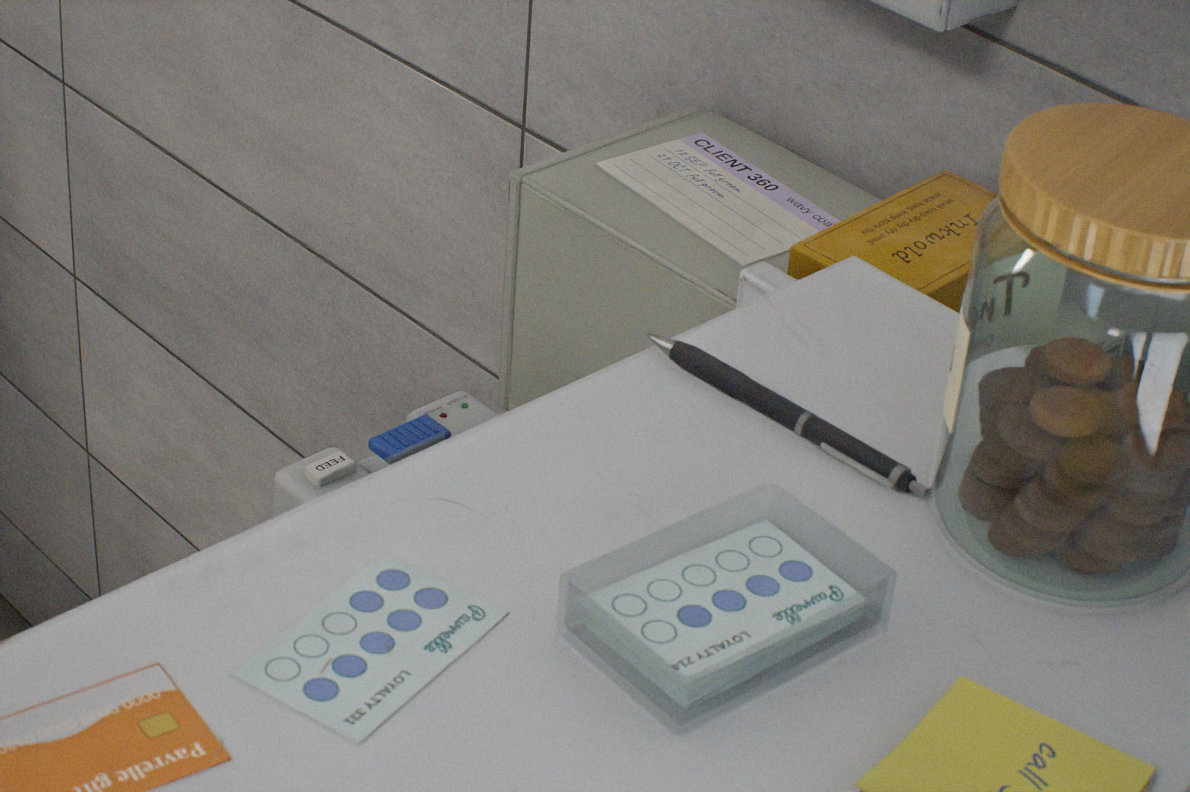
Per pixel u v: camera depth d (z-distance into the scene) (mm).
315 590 762
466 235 1487
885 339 922
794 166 1186
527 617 756
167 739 692
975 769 690
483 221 1467
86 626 737
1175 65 999
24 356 2132
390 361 1616
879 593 778
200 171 1735
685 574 755
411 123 1491
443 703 717
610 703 722
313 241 1640
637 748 704
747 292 1014
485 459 833
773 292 949
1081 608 776
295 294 1687
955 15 1025
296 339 1710
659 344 896
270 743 695
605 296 1138
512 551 787
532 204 1158
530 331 1199
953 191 1085
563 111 1362
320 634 740
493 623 751
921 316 939
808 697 729
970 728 706
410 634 743
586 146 1195
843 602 747
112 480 2070
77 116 1868
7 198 2038
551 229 1153
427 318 1559
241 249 1727
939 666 746
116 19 1757
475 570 776
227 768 684
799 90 1199
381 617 750
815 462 844
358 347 1643
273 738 697
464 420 1169
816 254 1023
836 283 958
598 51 1317
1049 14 1047
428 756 695
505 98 1402
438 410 1175
